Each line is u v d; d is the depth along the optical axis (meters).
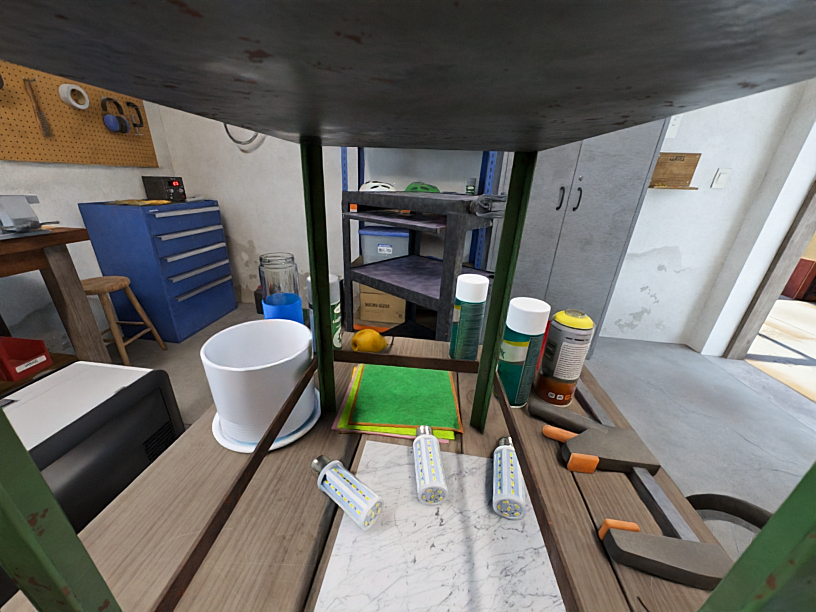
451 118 0.175
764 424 1.597
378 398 0.531
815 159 1.741
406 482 0.394
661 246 2.162
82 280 1.753
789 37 0.070
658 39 0.074
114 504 0.356
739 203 1.997
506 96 0.127
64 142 1.743
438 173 2.196
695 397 1.785
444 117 0.173
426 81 0.111
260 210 2.499
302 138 0.294
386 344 0.684
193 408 1.559
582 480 0.407
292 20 0.071
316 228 0.391
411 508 0.363
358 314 2.464
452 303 1.191
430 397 0.539
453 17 0.067
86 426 0.942
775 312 3.112
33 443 0.848
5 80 1.492
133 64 0.105
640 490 0.397
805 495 0.084
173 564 0.304
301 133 0.259
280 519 0.348
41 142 1.644
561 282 1.947
